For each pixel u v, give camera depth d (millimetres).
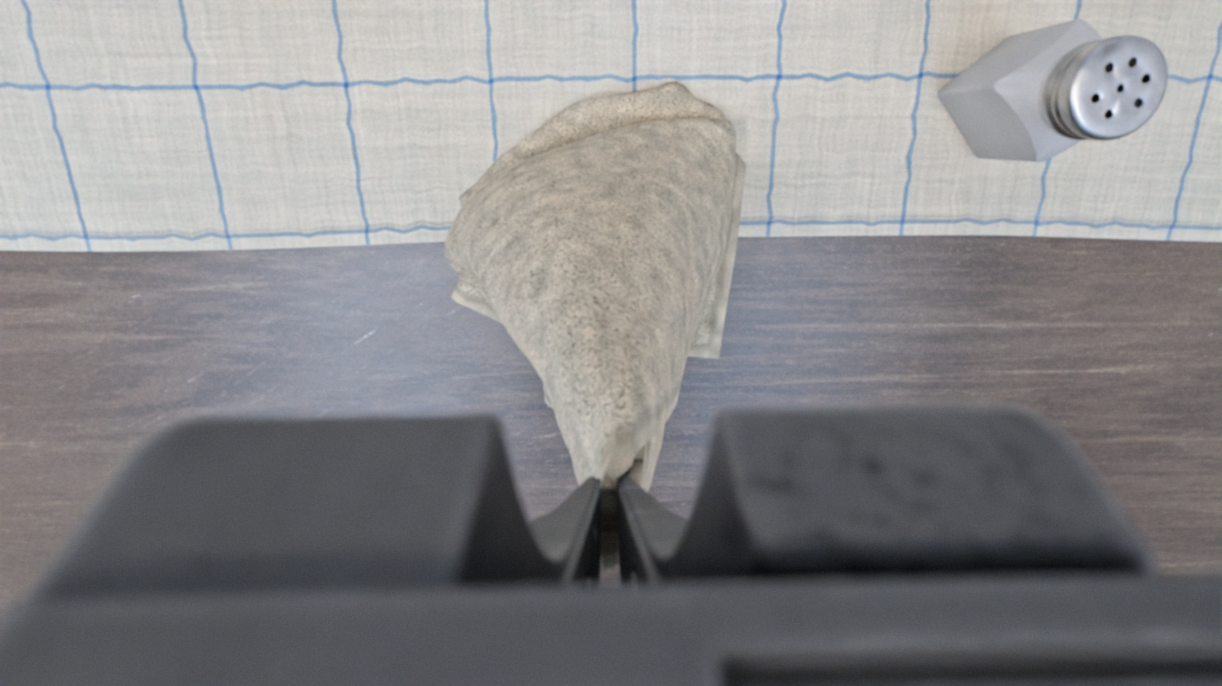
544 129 348
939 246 386
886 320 399
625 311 186
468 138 361
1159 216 382
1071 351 407
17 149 358
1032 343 405
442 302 390
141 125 356
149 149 359
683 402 413
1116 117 272
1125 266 392
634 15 344
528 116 358
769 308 395
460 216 310
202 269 381
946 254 387
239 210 370
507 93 354
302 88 351
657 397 181
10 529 431
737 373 408
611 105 339
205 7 339
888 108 360
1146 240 387
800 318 397
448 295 389
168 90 351
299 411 409
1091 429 424
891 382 411
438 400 409
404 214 373
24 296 384
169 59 346
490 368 403
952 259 388
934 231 382
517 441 419
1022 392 415
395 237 376
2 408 405
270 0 338
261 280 384
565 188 253
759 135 363
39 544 434
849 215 378
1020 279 393
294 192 368
